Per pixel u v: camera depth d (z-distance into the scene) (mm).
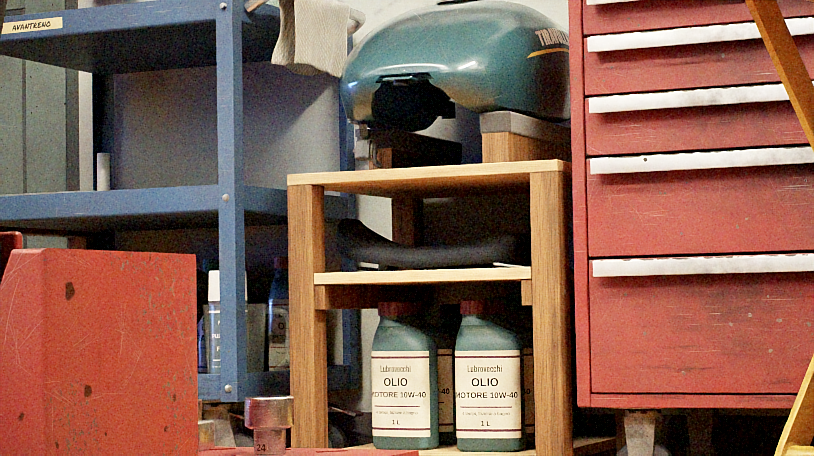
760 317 2417
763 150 2397
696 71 2467
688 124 2470
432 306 3101
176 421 915
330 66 2977
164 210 2839
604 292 2513
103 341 856
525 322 3063
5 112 3573
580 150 2541
